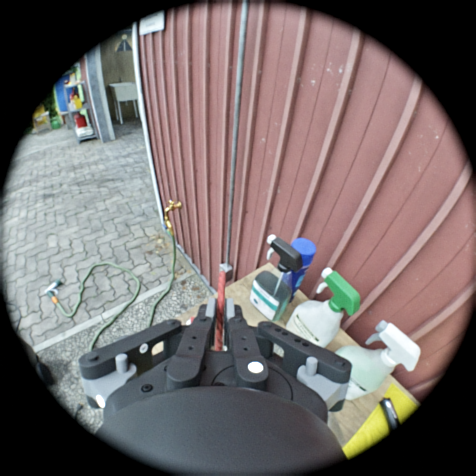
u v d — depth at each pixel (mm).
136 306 1522
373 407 464
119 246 1936
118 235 2038
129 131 4330
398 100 337
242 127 700
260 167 708
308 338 515
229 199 860
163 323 124
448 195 326
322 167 513
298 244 534
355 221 494
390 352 344
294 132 551
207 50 662
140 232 2086
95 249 1872
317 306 485
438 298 405
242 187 805
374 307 554
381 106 366
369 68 349
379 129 388
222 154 826
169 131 1162
